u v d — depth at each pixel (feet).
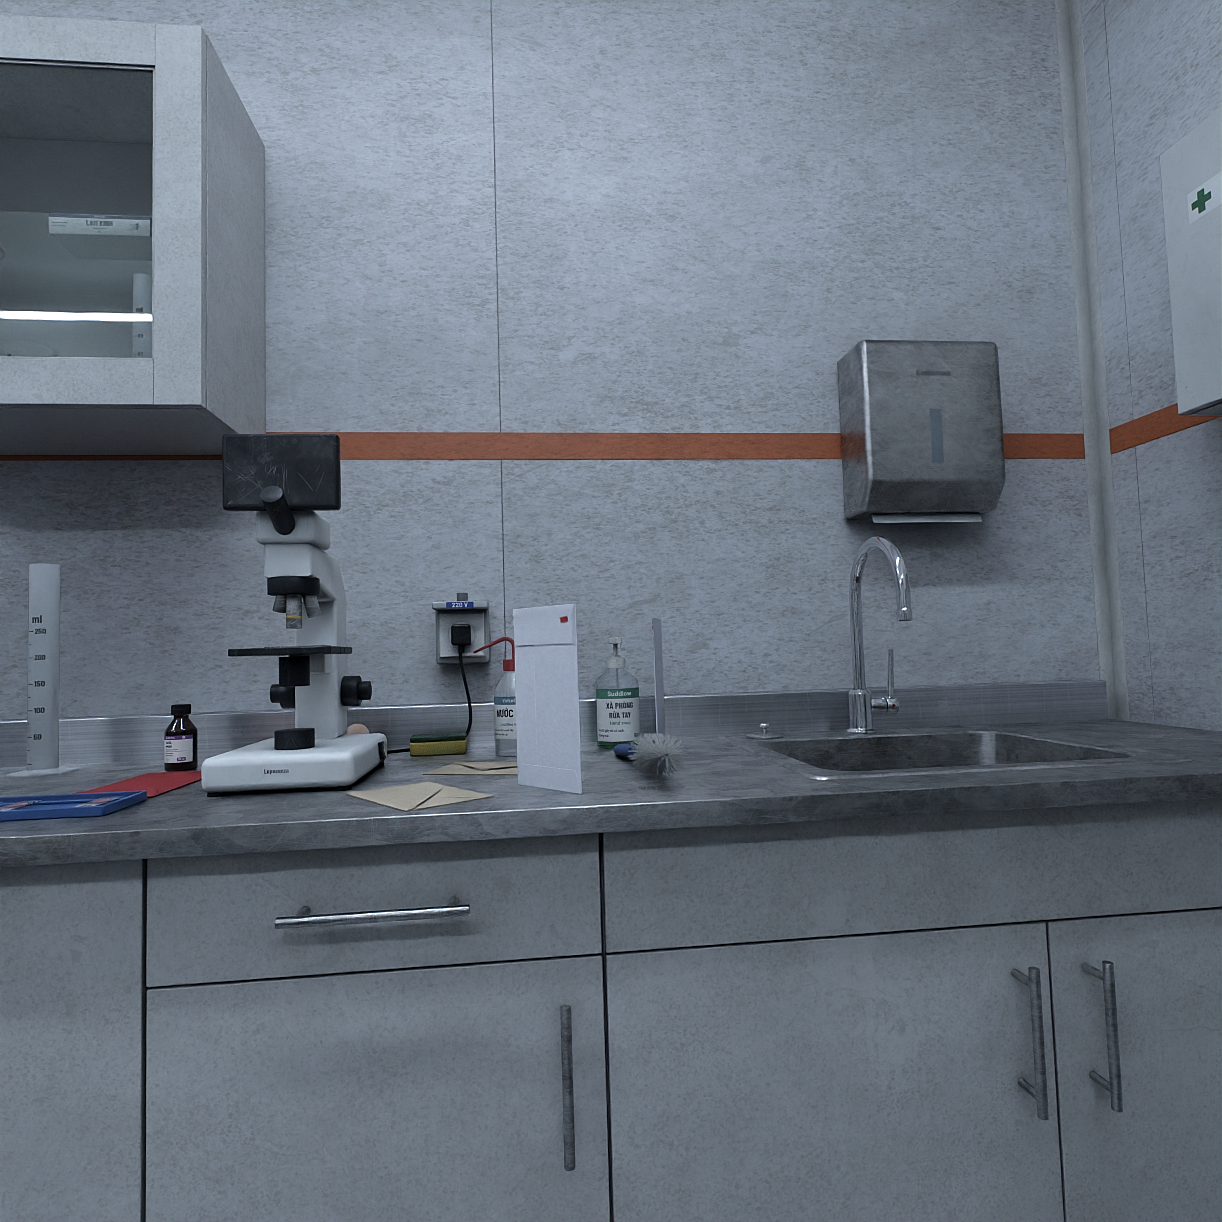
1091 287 5.632
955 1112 3.031
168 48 4.057
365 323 5.070
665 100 5.397
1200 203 4.156
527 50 5.308
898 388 4.997
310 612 3.587
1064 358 5.620
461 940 2.863
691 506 5.240
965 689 5.155
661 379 5.271
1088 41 5.614
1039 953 3.110
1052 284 5.645
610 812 2.823
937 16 5.674
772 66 5.503
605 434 5.200
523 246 5.220
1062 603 5.500
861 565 4.755
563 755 3.132
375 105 5.166
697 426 5.279
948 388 5.036
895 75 5.607
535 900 2.901
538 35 5.323
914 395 5.006
